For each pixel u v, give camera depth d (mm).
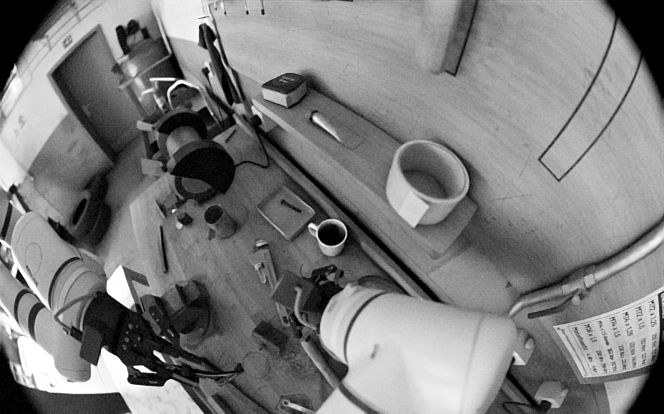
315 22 239
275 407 443
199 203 728
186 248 657
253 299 588
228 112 1125
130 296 671
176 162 477
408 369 127
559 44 57
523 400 334
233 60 545
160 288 589
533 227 187
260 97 361
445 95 192
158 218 715
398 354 140
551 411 246
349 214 677
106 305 154
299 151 671
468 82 160
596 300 116
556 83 84
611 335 82
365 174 269
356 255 647
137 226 700
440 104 206
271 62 405
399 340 148
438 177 262
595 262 114
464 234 303
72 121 1161
